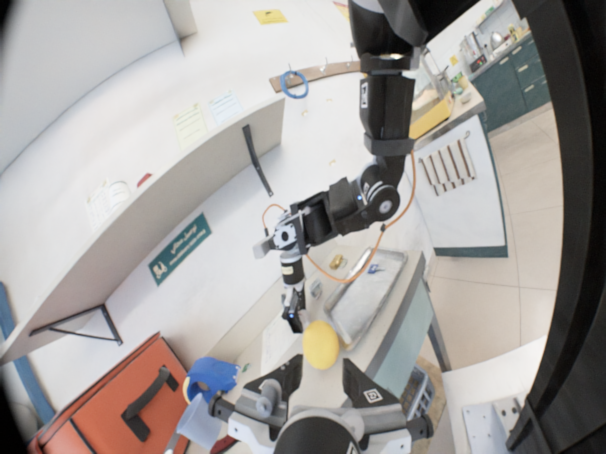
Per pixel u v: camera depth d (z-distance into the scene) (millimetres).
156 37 293
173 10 283
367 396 77
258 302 432
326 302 305
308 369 198
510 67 801
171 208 278
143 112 302
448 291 742
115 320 176
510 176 786
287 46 677
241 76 529
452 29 1333
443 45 1561
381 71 128
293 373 109
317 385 164
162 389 147
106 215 204
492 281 530
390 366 170
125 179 256
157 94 334
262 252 243
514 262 466
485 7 854
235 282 420
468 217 681
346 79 851
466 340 468
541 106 673
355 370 112
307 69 691
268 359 274
